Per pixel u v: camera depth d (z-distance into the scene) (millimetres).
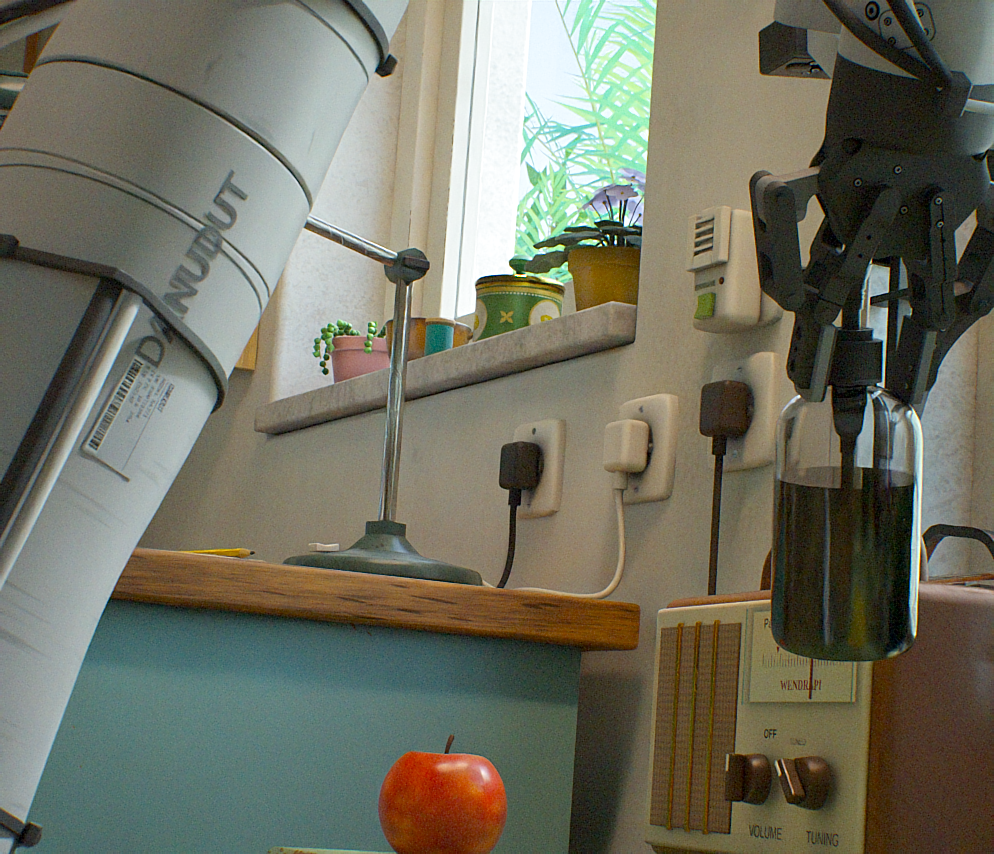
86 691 1546
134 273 619
